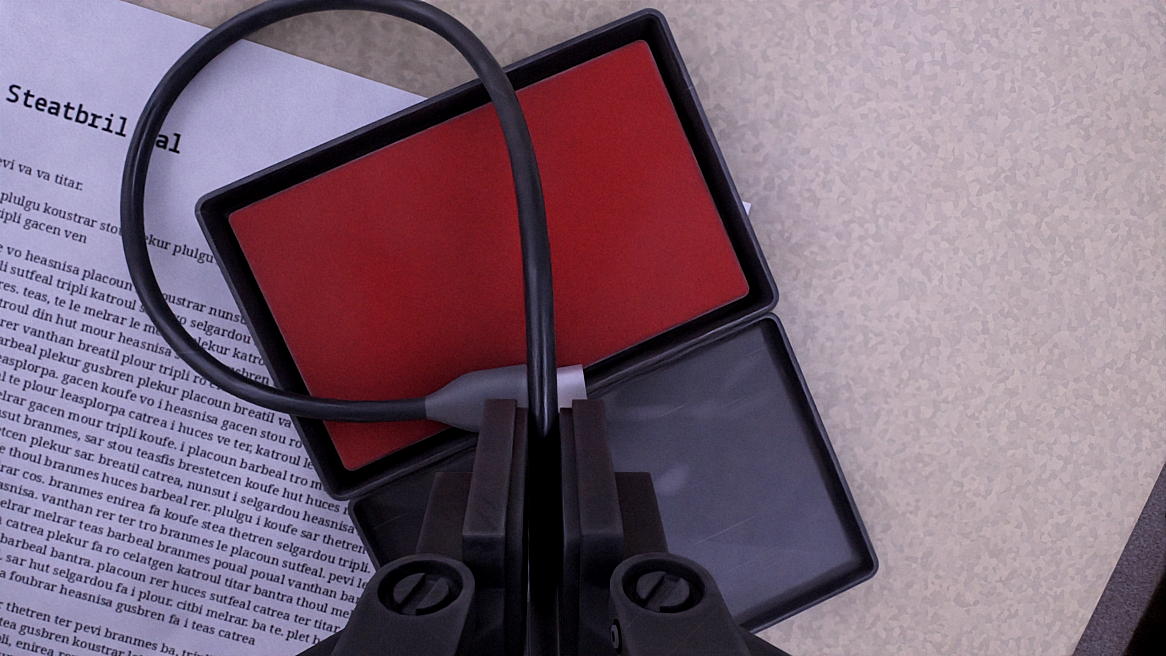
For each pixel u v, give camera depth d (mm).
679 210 174
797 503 192
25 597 180
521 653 99
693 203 174
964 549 201
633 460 187
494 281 171
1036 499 202
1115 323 201
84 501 180
